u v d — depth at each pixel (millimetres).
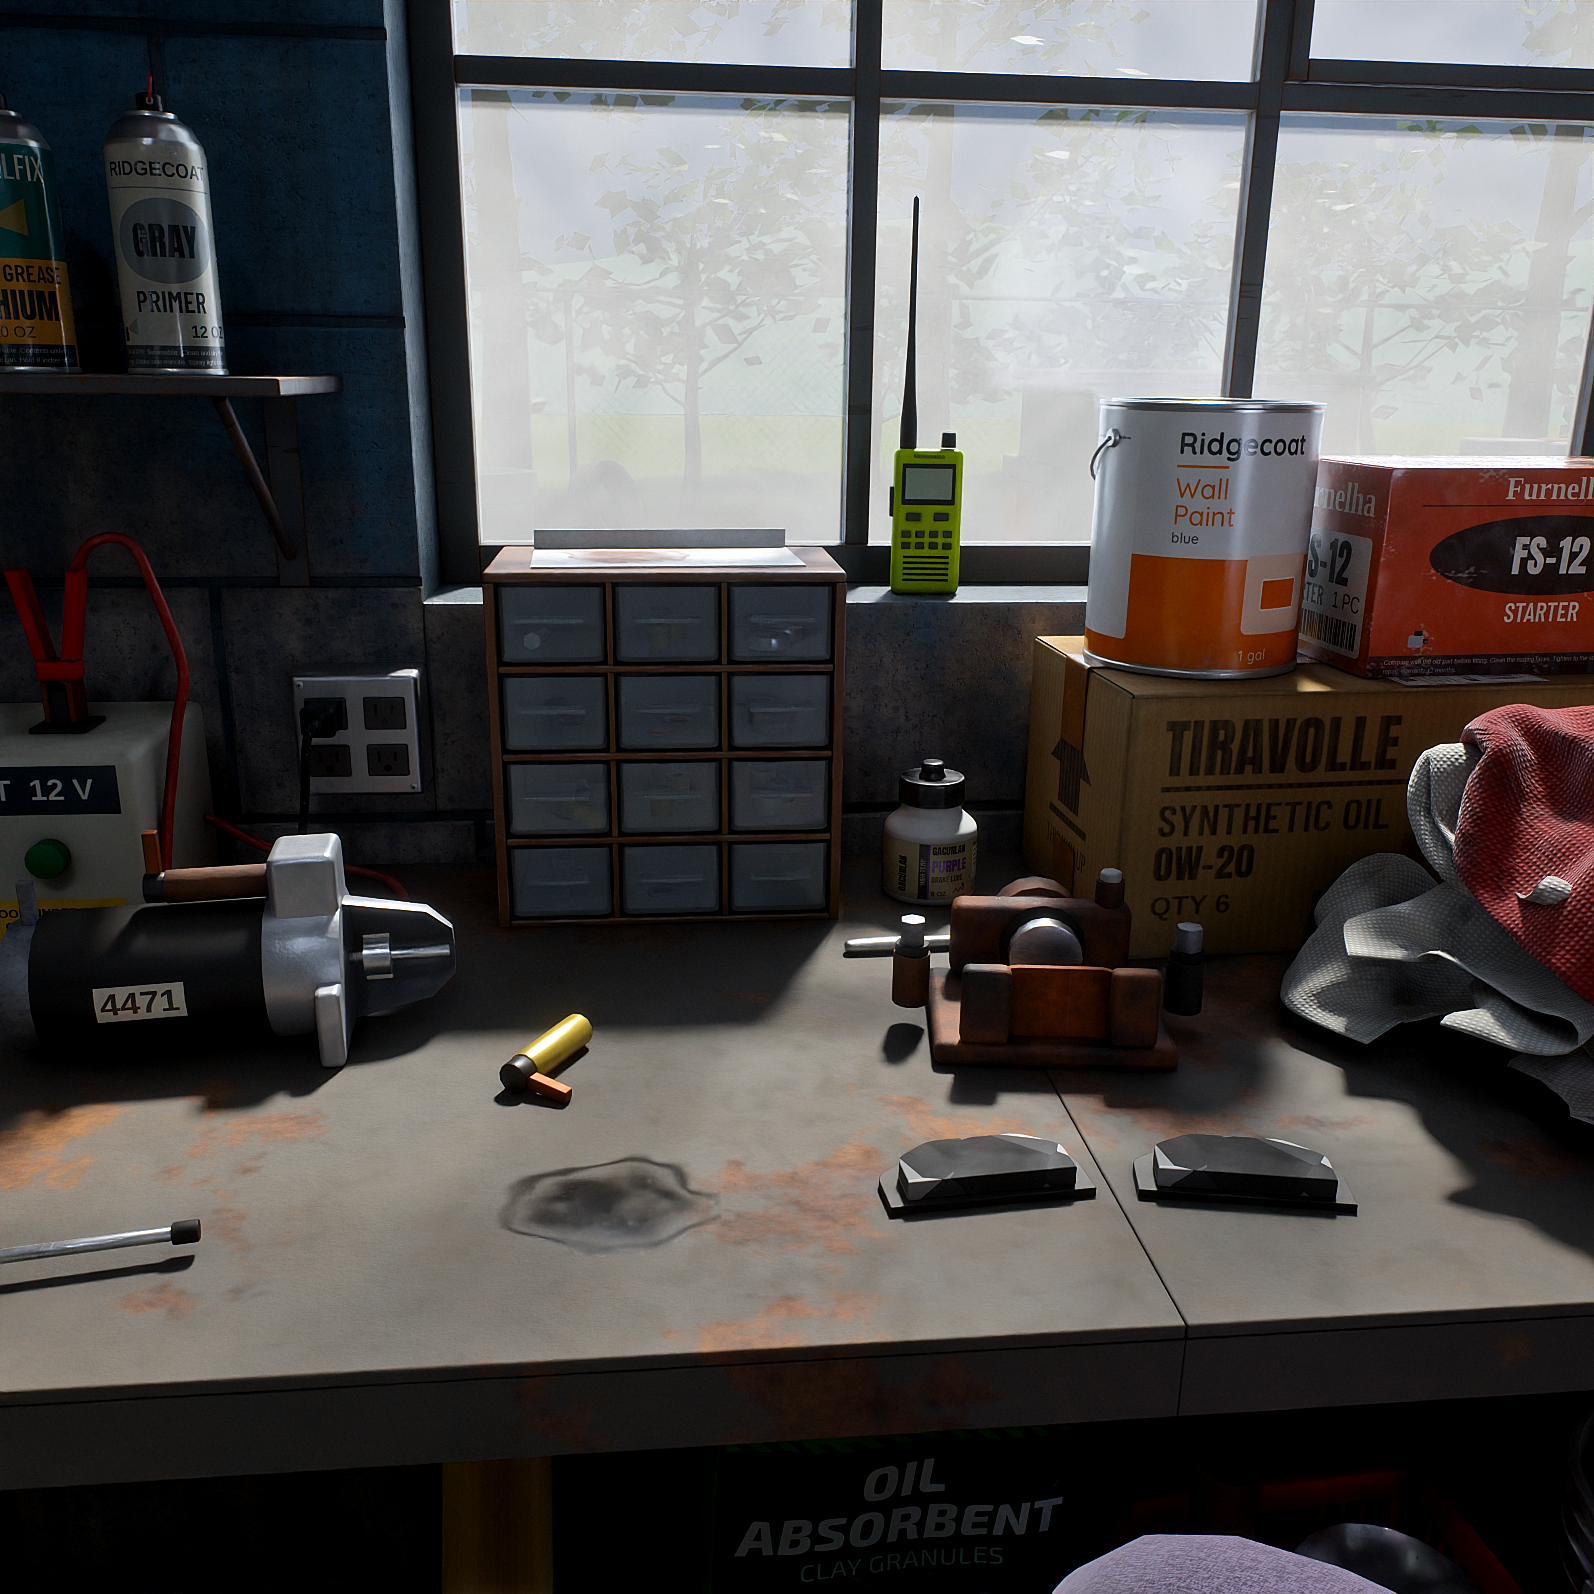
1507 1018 768
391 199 1077
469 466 1245
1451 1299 655
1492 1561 1282
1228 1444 1302
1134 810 992
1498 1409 1532
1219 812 1003
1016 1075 858
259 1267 667
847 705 1229
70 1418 591
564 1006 942
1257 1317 641
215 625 1160
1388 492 984
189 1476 605
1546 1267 680
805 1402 626
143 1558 1411
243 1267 667
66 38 1026
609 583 1006
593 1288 655
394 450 1130
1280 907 1033
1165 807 995
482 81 1162
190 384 915
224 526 1134
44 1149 764
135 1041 856
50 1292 647
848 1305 645
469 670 1187
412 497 1143
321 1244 685
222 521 1133
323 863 855
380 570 1156
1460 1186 747
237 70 1043
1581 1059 812
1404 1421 1523
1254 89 1224
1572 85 1248
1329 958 931
